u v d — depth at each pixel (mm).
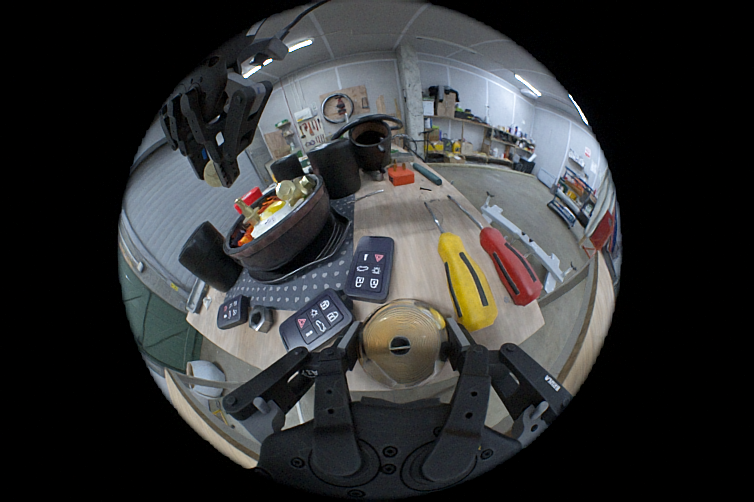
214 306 141
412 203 219
